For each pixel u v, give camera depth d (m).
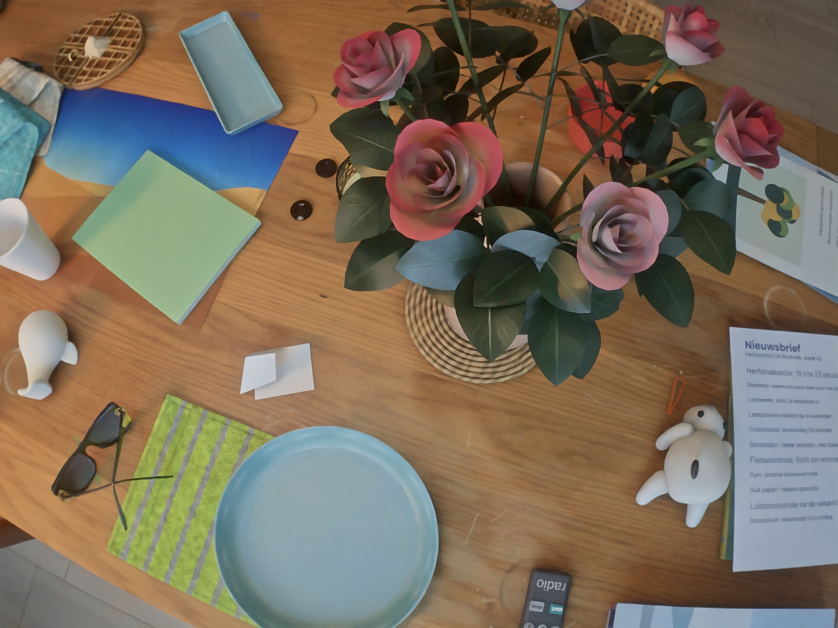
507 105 0.818
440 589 0.601
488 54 0.448
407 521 0.621
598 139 0.473
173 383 0.684
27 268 0.678
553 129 0.803
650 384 0.675
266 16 0.896
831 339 0.668
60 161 0.805
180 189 0.766
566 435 0.657
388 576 0.599
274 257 0.740
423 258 0.372
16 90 0.799
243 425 0.662
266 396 0.677
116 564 0.607
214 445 0.654
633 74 0.841
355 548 0.609
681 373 0.678
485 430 0.661
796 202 0.753
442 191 0.302
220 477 0.642
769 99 1.773
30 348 0.648
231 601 0.592
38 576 1.278
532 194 0.539
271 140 0.802
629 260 0.315
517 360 0.681
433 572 0.581
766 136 0.291
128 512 0.626
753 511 0.601
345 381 0.683
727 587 0.588
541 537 0.618
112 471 0.646
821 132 0.809
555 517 0.625
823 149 0.797
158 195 0.764
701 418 0.611
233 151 0.797
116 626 1.242
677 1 1.936
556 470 0.644
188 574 0.602
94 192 0.782
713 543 0.607
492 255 0.361
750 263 0.728
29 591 1.263
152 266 0.727
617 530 0.618
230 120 0.810
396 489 0.633
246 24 0.890
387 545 0.611
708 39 0.347
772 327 0.697
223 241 0.737
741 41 1.870
